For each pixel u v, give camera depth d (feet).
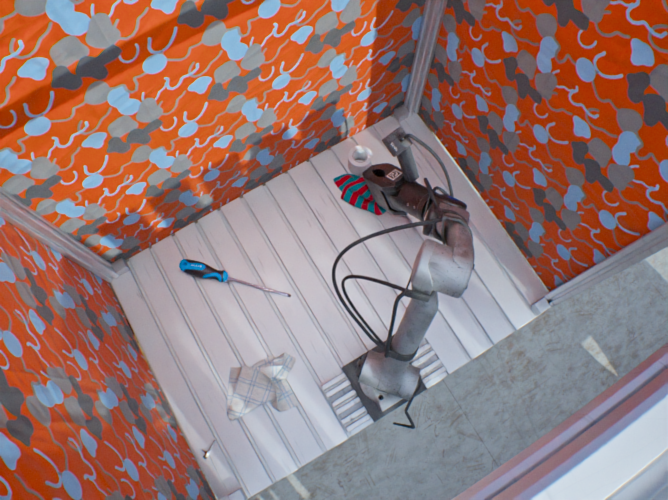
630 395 0.386
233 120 3.208
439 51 3.545
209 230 4.072
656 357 0.409
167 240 4.050
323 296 3.910
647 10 1.921
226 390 3.714
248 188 4.114
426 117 4.282
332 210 4.113
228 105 3.047
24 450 1.710
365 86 3.721
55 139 2.485
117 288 3.937
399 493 5.761
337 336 3.820
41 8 1.844
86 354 2.754
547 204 3.332
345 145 4.283
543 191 3.298
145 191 3.343
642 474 0.317
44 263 2.863
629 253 2.668
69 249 3.273
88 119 2.501
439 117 4.073
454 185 4.170
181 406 3.676
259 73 2.944
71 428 2.134
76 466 1.993
